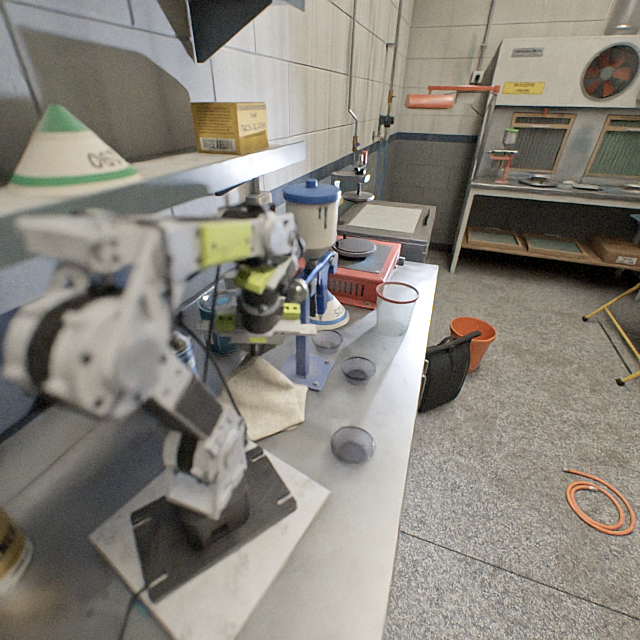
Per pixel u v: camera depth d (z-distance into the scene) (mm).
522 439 1730
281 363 823
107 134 590
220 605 415
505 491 1498
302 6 690
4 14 433
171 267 258
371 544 491
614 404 1942
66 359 212
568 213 3301
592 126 2790
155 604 414
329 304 956
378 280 1021
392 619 1123
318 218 594
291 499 516
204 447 375
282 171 1238
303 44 1199
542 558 1280
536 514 1416
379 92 2401
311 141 1436
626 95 2601
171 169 545
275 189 1215
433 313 2744
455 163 3417
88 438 635
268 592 440
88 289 246
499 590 1194
